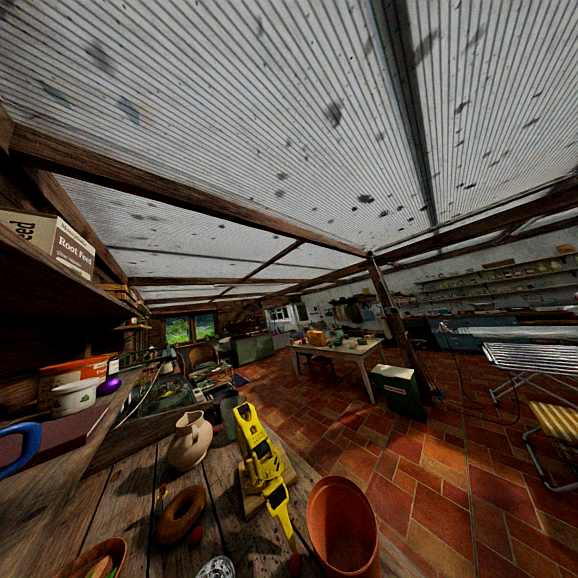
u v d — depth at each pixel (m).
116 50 0.291
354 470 1.019
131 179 0.470
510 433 1.122
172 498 0.411
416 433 1.229
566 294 2.163
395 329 1.726
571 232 2.128
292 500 0.370
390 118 0.488
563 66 0.434
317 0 0.277
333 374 2.276
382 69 0.377
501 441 1.074
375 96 0.426
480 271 2.704
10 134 0.340
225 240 1.053
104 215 0.665
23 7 0.241
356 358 1.768
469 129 0.571
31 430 0.158
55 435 0.207
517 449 1.008
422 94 0.441
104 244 0.863
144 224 0.763
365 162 0.633
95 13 0.255
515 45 0.377
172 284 1.577
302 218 0.954
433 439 1.158
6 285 0.191
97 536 0.354
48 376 0.333
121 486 0.464
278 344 4.968
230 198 0.695
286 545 0.299
